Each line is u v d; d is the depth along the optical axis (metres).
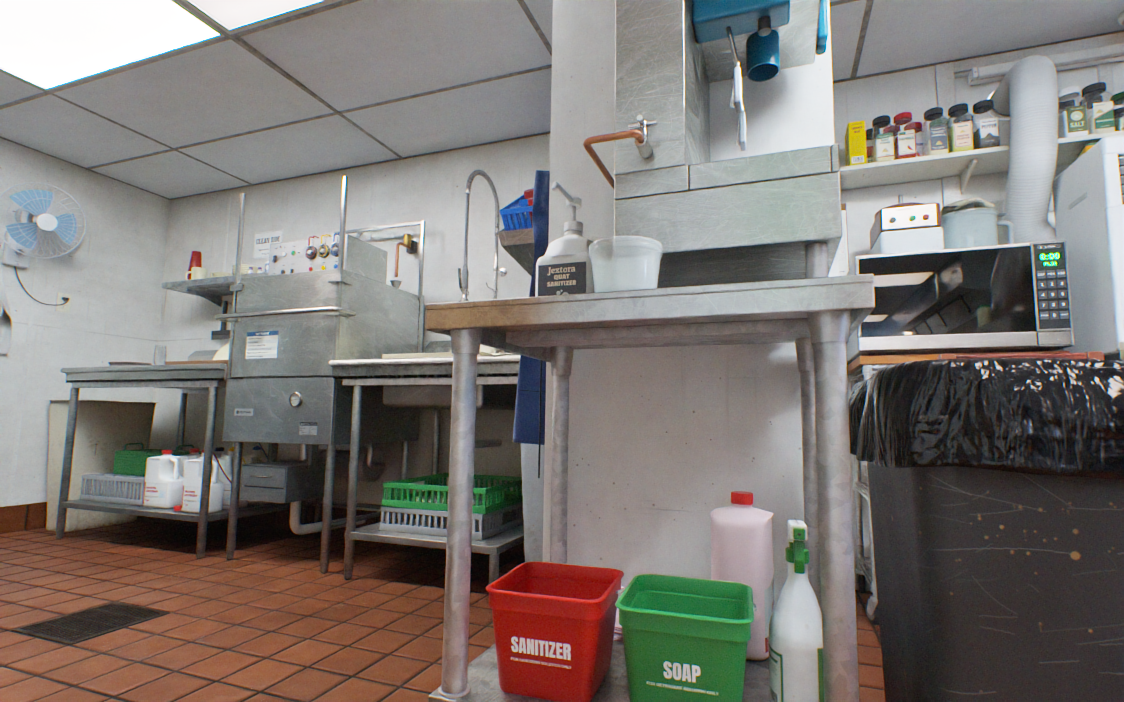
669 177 0.950
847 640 0.705
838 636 0.708
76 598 2.077
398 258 3.125
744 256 0.952
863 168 2.283
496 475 2.791
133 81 2.625
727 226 0.908
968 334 1.857
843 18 2.151
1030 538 0.675
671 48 0.973
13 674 1.471
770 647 0.833
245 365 2.684
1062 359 0.674
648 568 1.337
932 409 0.706
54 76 2.607
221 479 2.922
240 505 2.921
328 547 2.466
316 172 3.584
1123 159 1.702
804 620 0.808
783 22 1.054
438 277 3.207
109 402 3.406
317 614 1.947
